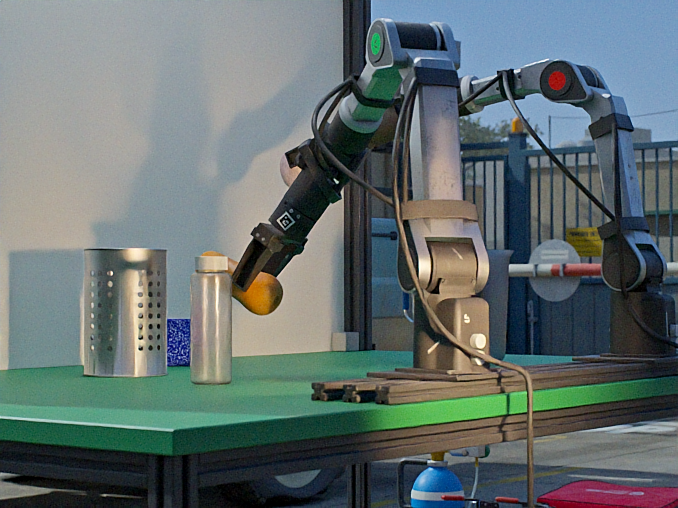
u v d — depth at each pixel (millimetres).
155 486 1464
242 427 1510
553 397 1956
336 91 2023
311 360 2706
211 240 2809
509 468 8298
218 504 6980
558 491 5079
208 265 2060
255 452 1539
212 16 2819
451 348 1836
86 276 2264
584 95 2260
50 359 2515
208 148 2806
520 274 10409
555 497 5006
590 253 13580
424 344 1862
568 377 2016
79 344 2563
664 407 2224
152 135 2698
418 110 1891
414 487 4200
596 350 13542
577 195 13670
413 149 1903
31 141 2490
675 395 2234
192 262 2770
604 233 2236
